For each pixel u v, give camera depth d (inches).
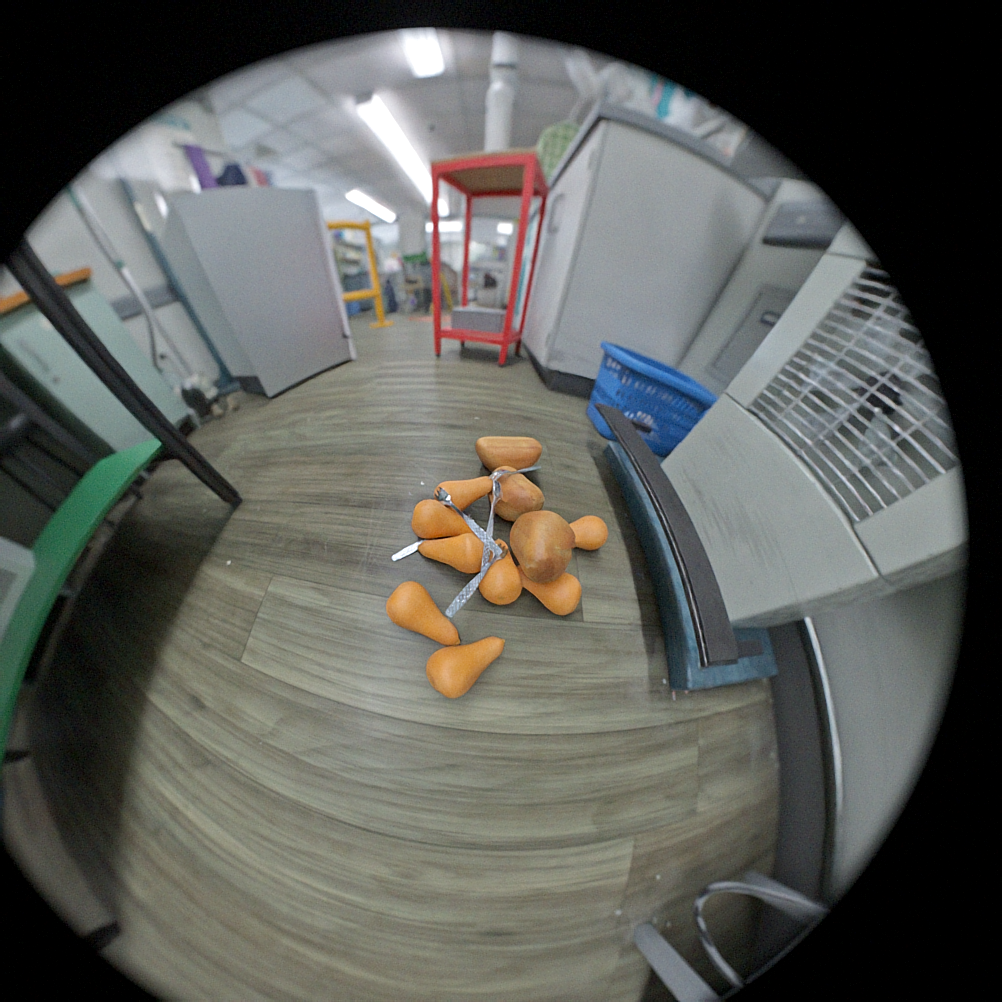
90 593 12.05
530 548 8.88
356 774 8.34
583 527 13.22
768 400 5.20
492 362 36.10
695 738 7.68
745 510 7.46
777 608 5.23
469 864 5.91
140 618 11.45
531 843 6.31
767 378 4.53
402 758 8.89
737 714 7.64
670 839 4.81
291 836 6.10
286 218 11.42
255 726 9.03
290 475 19.17
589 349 21.94
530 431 22.23
